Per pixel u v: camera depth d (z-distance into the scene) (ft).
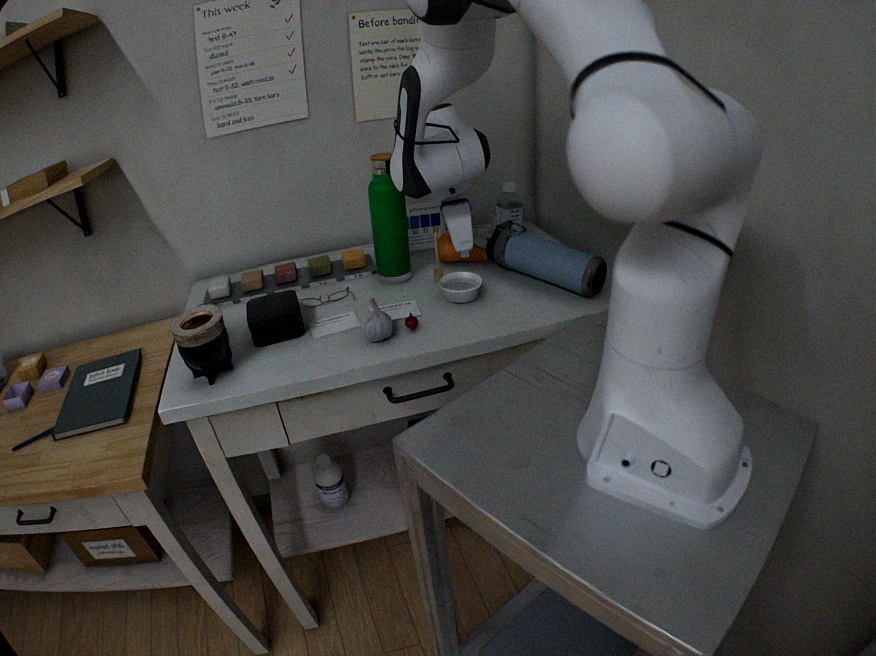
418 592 4.155
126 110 2.813
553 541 1.418
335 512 4.183
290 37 3.033
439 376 2.860
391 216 3.092
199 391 2.365
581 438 1.758
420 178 2.645
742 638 2.360
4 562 2.768
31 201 2.204
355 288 3.306
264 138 3.351
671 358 1.371
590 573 1.297
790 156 1.744
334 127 3.502
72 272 3.172
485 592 4.127
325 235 3.891
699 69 2.123
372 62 3.338
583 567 1.320
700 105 1.007
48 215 2.872
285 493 4.370
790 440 1.637
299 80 3.221
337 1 3.018
